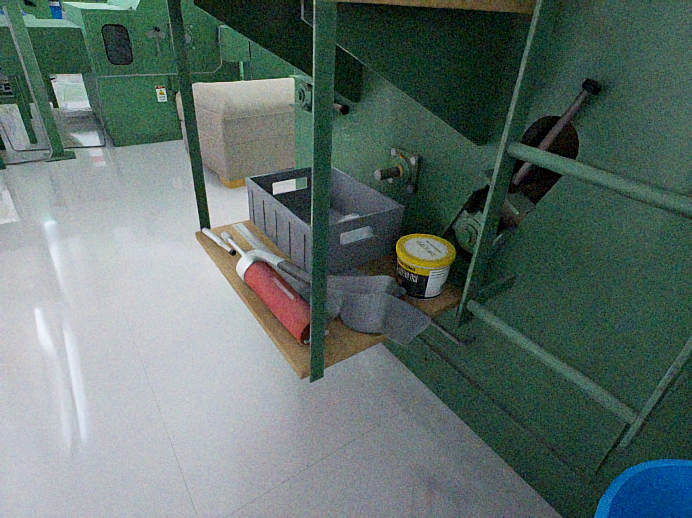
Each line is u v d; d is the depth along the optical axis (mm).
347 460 962
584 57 611
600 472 772
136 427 1005
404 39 579
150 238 1774
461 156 847
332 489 903
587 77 615
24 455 931
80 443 963
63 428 993
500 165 608
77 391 1086
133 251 1679
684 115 533
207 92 2209
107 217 1915
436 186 927
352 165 1175
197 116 2268
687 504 523
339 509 868
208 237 973
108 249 1681
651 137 569
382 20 546
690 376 606
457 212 848
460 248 1444
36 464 915
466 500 898
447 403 1100
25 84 3581
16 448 944
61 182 2225
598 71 601
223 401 1083
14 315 1320
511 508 889
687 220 560
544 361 642
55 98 3520
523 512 883
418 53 604
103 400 1066
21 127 3028
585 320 718
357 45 542
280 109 2239
